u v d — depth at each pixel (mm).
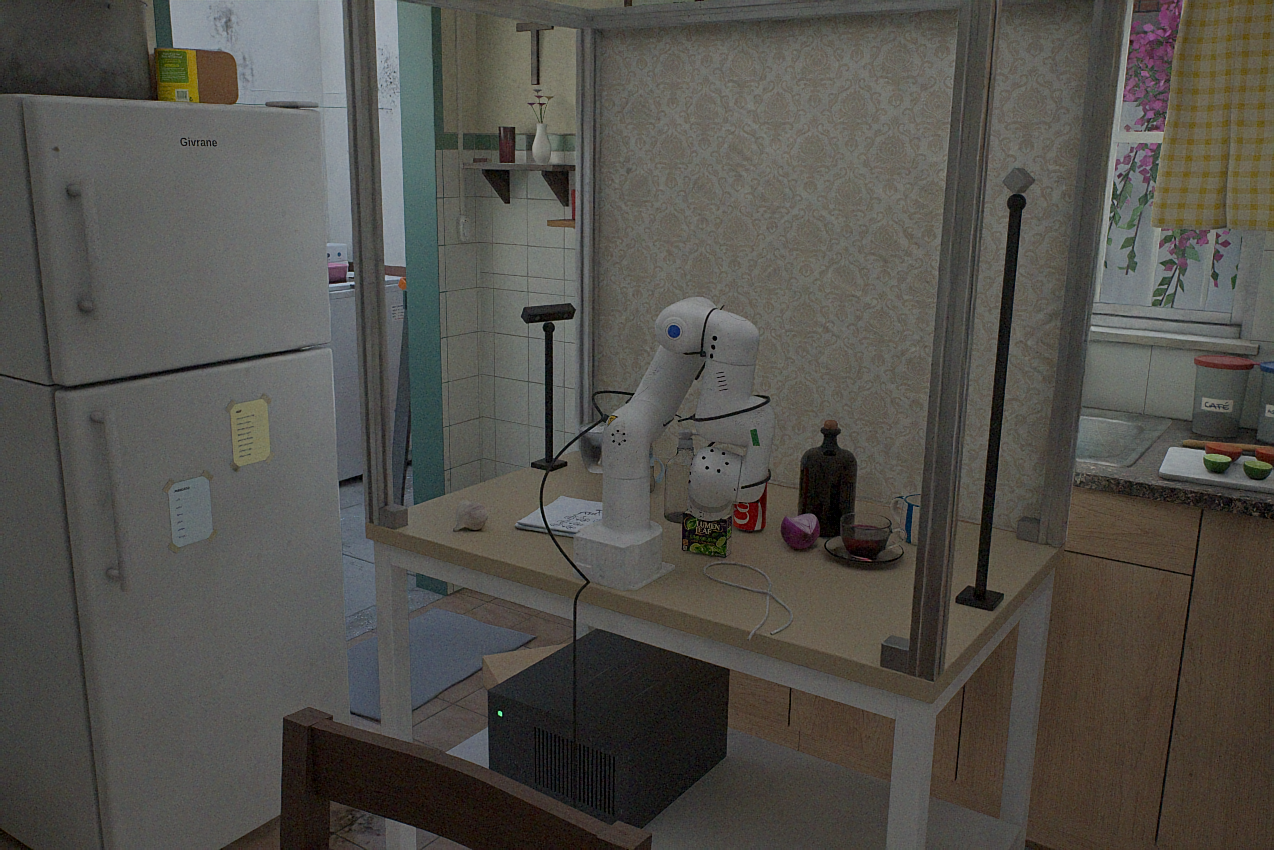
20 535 2131
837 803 2228
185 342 2118
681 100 2366
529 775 2215
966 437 2147
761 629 1664
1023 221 2010
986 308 2080
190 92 2164
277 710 2437
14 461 2090
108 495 2032
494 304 3725
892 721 2521
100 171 1932
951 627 1682
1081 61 1905
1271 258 2434
